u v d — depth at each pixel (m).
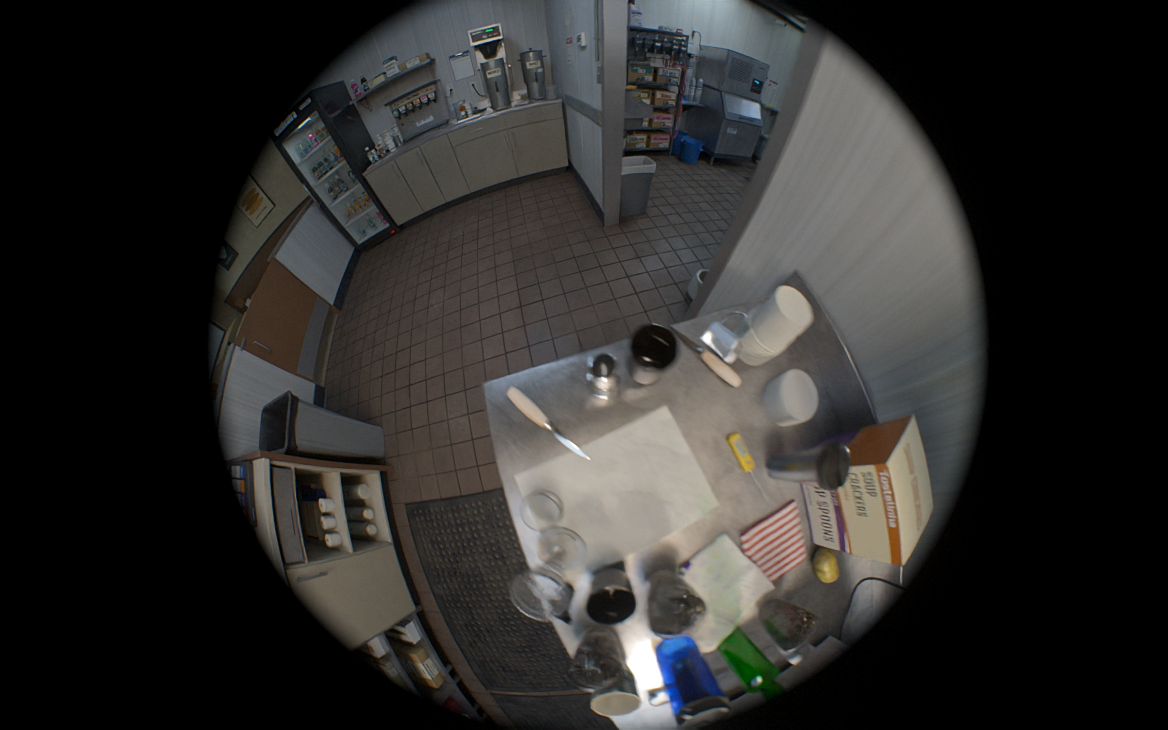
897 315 0.221
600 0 0.398
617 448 0.383
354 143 1.079
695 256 1.764
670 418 0.401
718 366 0.419
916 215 0.128
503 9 0.735
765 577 0.249
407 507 1.007
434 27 0.639
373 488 0.934
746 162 2.748
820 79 0.146
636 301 1.578
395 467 1.117
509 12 0.787
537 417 0.389
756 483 0.336
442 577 0.837
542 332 1.496
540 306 1.576
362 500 0.889
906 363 0.212
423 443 1.197
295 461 0.451
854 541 0.174
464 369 1.399
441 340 1.490
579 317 1.534
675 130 2.477
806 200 0.342
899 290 0.206
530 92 1.572
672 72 1.527
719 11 0.843
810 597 0.210
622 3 0.408
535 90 1.553
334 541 0.490
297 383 0.996
